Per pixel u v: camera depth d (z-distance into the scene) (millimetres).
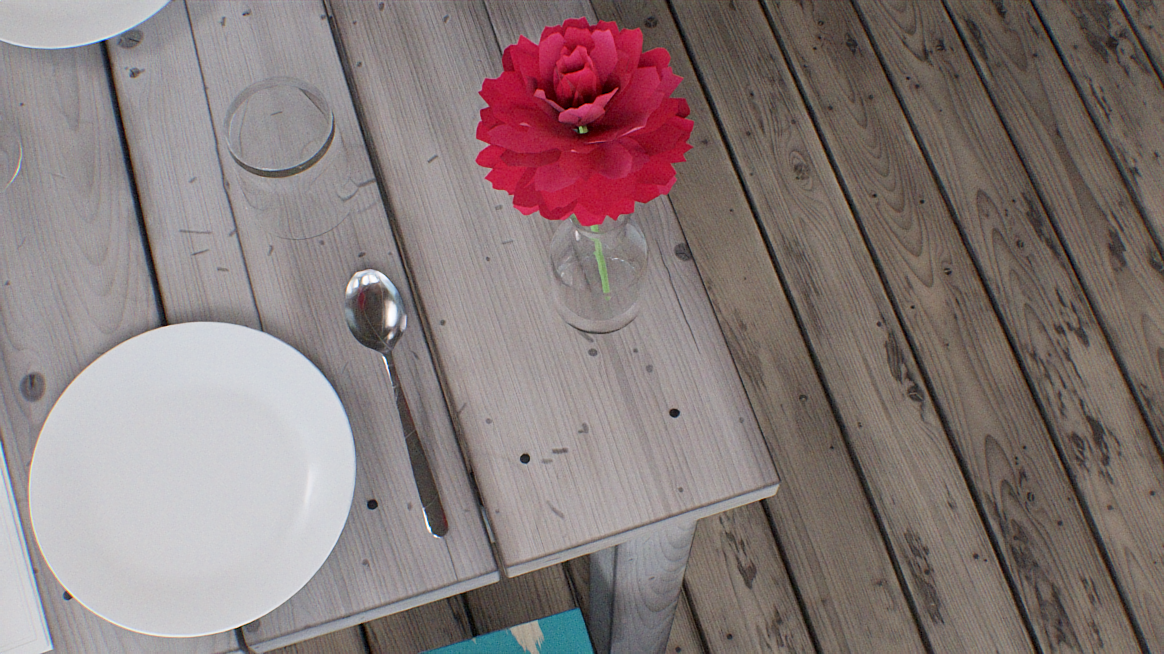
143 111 1074
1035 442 1774
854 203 1897
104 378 978
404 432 969
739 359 1815
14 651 920
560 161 808
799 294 1848
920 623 1693
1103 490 1750
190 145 1063
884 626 1690
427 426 981
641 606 1349
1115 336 1828
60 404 967
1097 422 1783
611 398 989
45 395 990
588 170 802
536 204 820
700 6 2012
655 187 825
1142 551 1721
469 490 964
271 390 980
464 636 1687
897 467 1762
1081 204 1898
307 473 959
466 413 985
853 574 1713
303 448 965
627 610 1345
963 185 1907
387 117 1071
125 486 957
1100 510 1741
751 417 983
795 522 1737
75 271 1025
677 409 984
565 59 792
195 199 1046
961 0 2019
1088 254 1871
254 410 977
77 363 999
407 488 965
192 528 947
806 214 1890
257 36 1098
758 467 970
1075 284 1854
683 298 1016
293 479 959
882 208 1894
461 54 1091
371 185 1049
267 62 1089
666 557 1203
